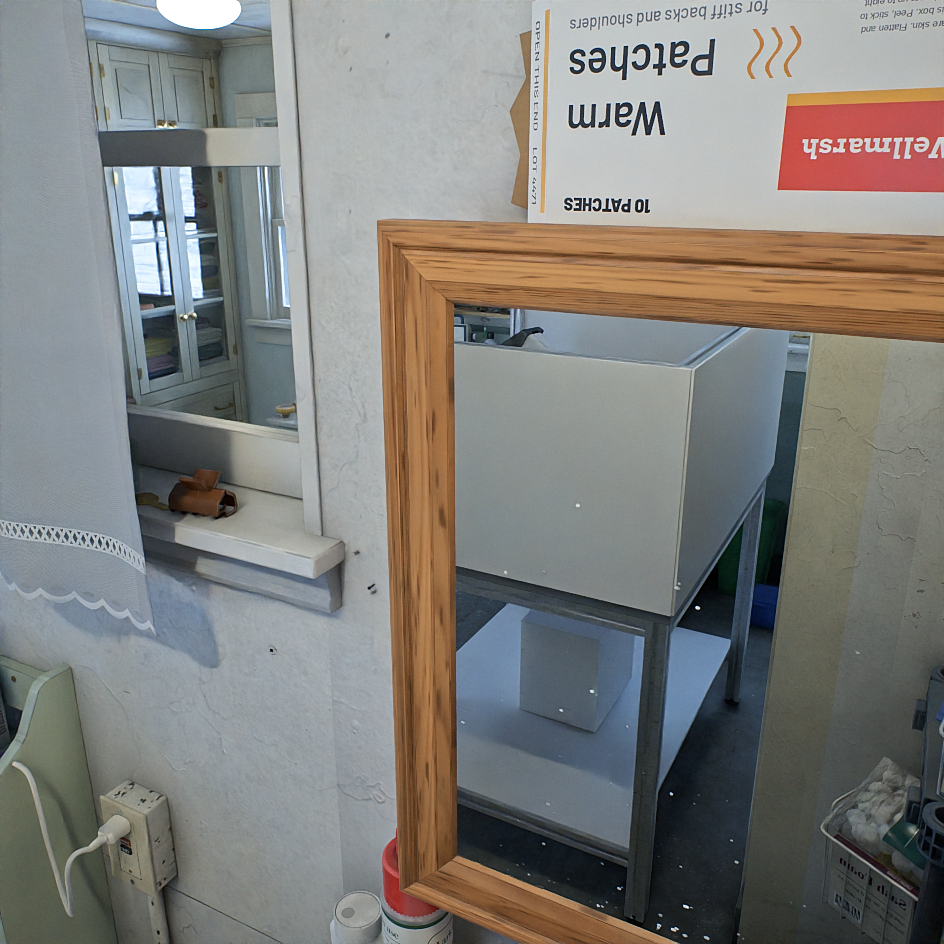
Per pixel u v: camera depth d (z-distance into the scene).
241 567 0.794
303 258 0.678
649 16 0.469
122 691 0.969
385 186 0.630
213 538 0.762
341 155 0.640
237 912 0.988
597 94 0.496
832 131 0.434
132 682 0.955
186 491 0.796
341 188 0.648
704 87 0.463
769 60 0.442
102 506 0.771
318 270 0.680
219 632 0.861
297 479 0.835
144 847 0.970
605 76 0.491
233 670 0.868
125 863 0.998
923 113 0.411
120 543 0.768
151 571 0.884
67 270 0.697
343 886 0.884
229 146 0.760
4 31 0.658
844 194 0.439
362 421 0.702
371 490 0.718
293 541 0.744
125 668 0.954
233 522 0.783
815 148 0.441
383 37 0.598
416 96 0.599
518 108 0.551
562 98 0.509
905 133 0.417
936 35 0.400
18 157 0.686
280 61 0.637
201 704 0.908
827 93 0.431
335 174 0.647
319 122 0.641
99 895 1.095
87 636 0.970
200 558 0.818
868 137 0.426
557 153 0.519
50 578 0.814
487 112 0.578
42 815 0.963
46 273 0.711
